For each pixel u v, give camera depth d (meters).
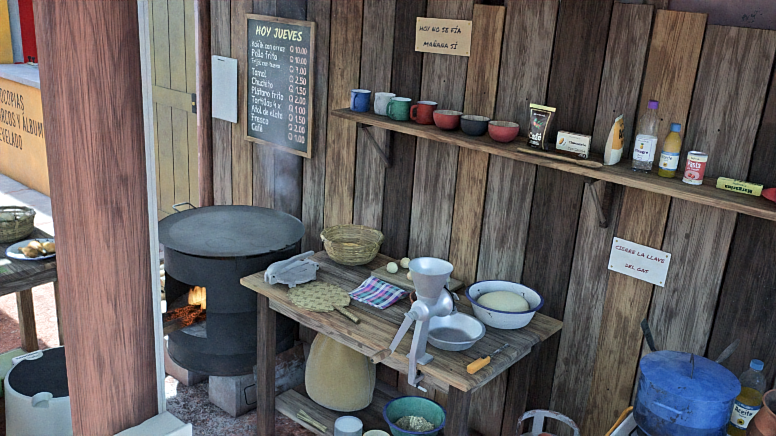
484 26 2.640
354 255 2.911
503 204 2.754
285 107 3.407
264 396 2.929
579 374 2.697
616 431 2.051
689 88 2.223
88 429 0.676
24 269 2.733
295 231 3.232
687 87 2.226
